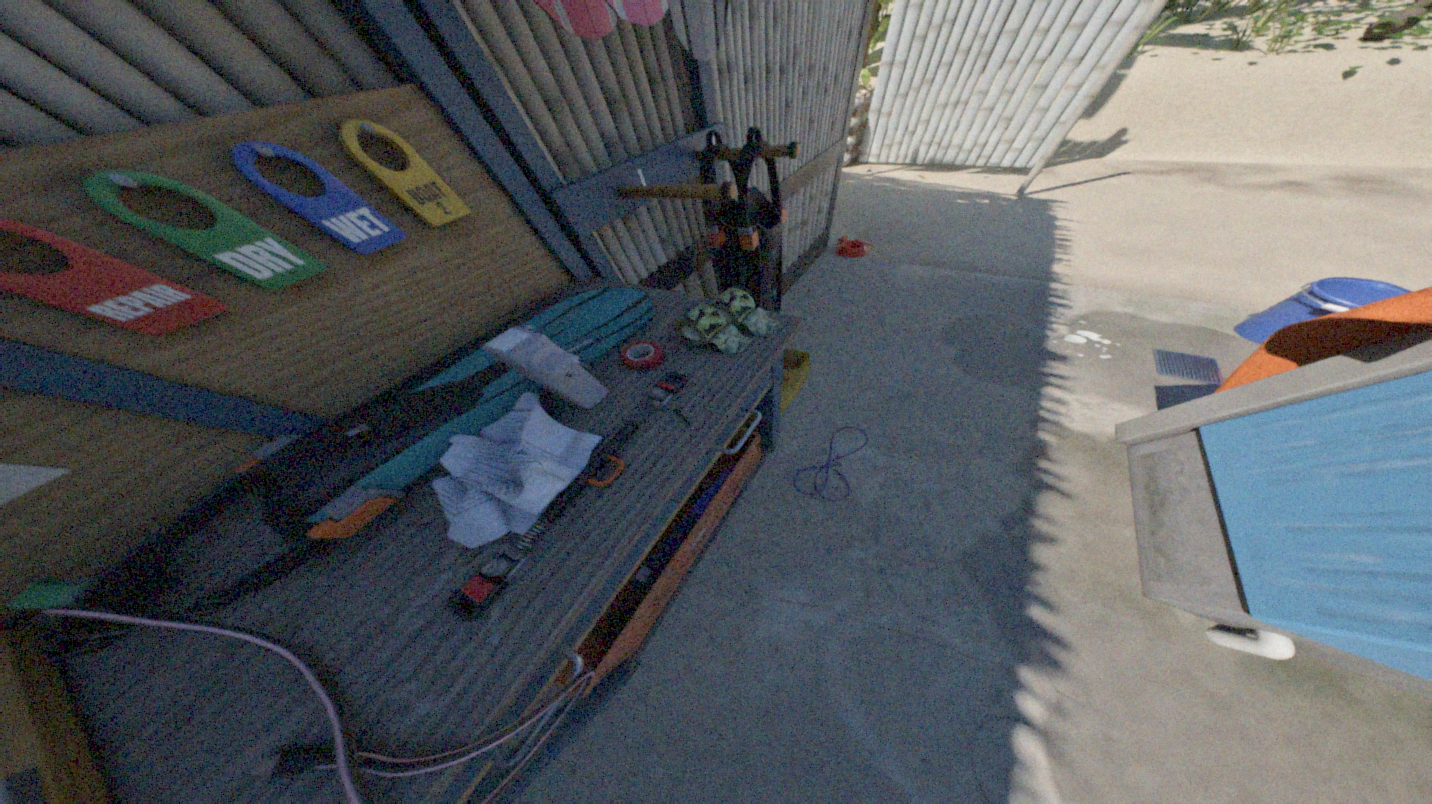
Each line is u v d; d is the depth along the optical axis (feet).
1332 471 1.940
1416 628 1.469
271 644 0.769
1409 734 2.007
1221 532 2.300
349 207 1.005
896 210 7.517
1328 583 1.752
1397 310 1.804
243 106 0.870
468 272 1.408
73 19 0.692
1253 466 2.295
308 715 0.716
